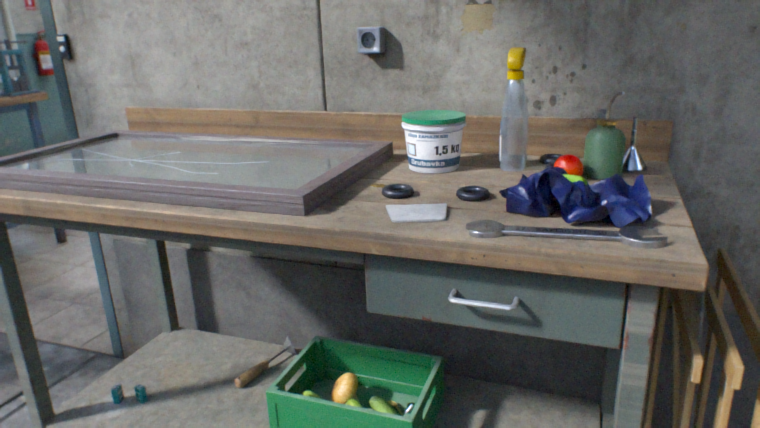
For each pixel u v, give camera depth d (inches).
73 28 69.06
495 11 52.31
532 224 36.13
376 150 50.97
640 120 49.62
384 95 58.40
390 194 41.92
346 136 59.53
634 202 35.58
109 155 54.45
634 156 47.09
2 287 52.40
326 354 61.54
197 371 65.30
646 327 33.31
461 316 37.22
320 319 69.61
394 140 57.86
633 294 32.97
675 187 42.65
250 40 61.58
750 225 50.68
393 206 39.70
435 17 54.28
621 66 50.21
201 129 65.42
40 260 120.99
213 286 73.82
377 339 67.67
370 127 58.30
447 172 48.82
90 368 82.10
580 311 34.37
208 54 63.87
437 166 48.26
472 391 60.24
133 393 61.78
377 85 58.32
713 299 41.65
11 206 46.28
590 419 55.55
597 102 51.78
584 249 32.07
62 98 73.08
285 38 60.14
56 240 132.11
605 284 33.34
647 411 54.80
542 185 36.34
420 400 50.38
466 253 34.02
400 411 55.81
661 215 36.96
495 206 39.75
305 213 38.97
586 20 50.02
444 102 56.52
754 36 46.28
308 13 58.43
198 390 61.91
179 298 76.53
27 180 46.93
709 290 42.99
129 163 50.94
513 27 52.21
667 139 49.33
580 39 50.64
